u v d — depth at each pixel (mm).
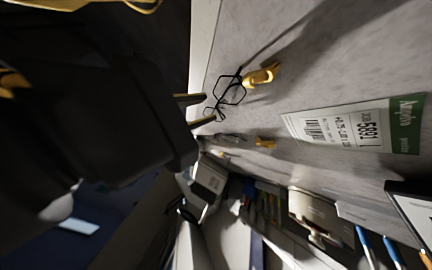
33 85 71
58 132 65
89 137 72
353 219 282
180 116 110
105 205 3577
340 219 328
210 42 141
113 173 76
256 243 580
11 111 67
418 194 162
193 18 133
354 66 109
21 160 61
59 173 70
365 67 108
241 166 529
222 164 714
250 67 141
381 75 109
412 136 135
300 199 365
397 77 108
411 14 88
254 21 111
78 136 69
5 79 450
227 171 745
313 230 354
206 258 845
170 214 1786
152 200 1949
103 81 86
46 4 363
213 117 161
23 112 69
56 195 74
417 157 154
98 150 73
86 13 1652
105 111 82
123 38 1647
